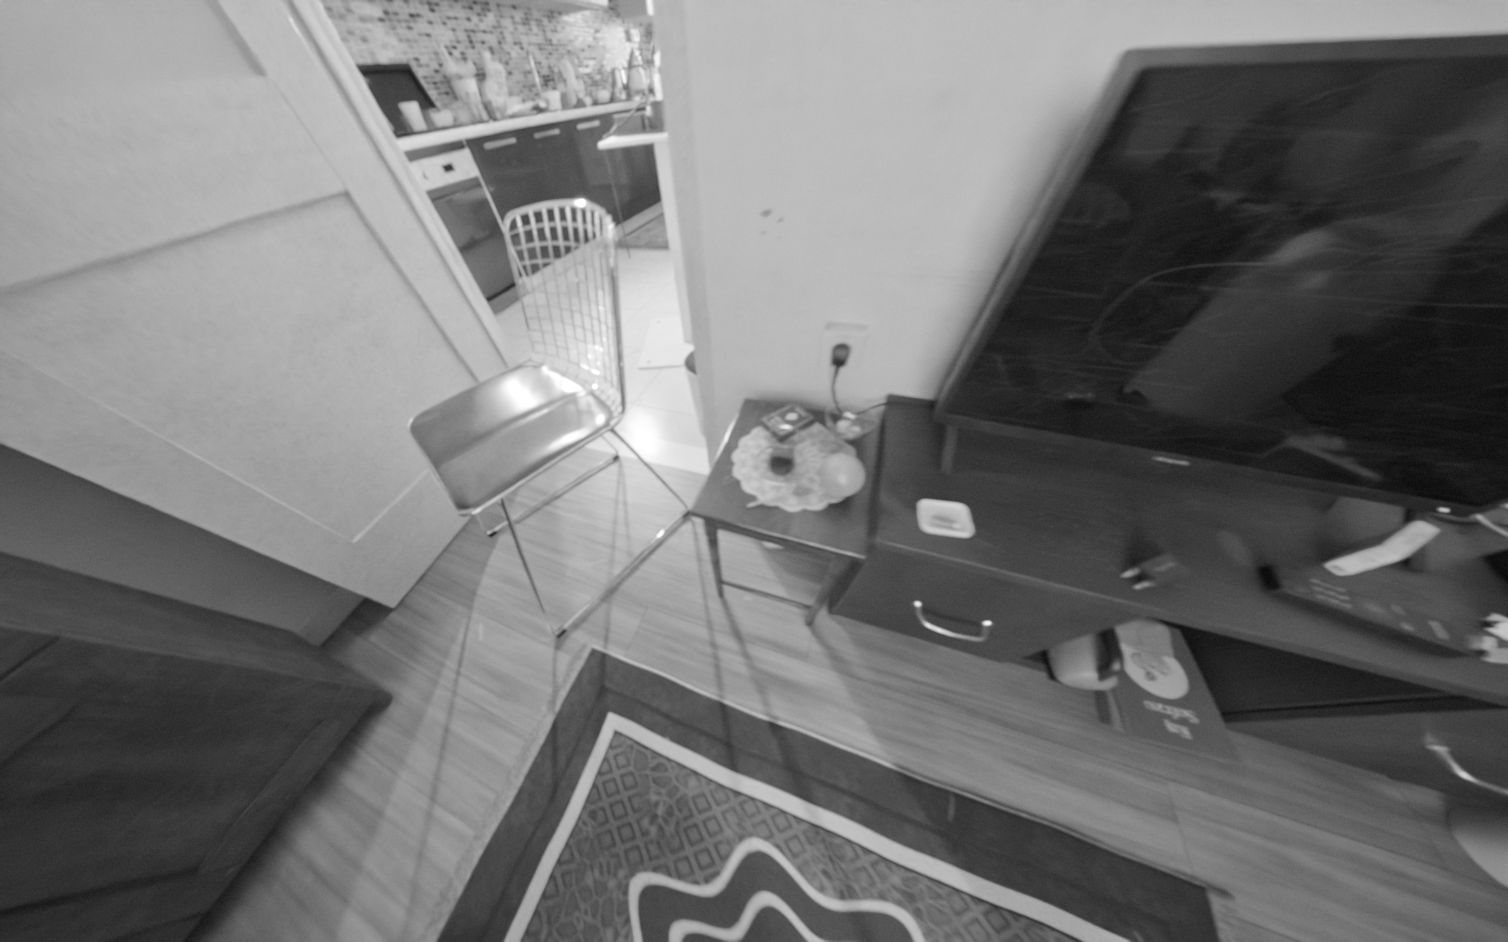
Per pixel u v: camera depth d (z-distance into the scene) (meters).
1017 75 0.368
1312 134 0.257
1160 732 0.601
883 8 0.364
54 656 0.369
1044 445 0.613
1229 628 0.402
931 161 0.448
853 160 0.475
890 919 0.549
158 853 0.480
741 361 0.813
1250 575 0.438
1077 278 0.384
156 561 0.634
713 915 0.568
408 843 0.653
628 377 1.646
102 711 0.412
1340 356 0.347
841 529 0.547
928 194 0.475
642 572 1.005
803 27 0.394
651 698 0.793
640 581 0.987
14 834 0.367
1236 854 0.556
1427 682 0.354
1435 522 0.461
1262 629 0.396
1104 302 0.391
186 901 0.512
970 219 0.480
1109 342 0.419
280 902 0.605
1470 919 0.481
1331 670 0.489
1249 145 0.273
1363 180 0.263
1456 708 0.386
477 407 0.765
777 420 0.687
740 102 0.466
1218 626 0.405
